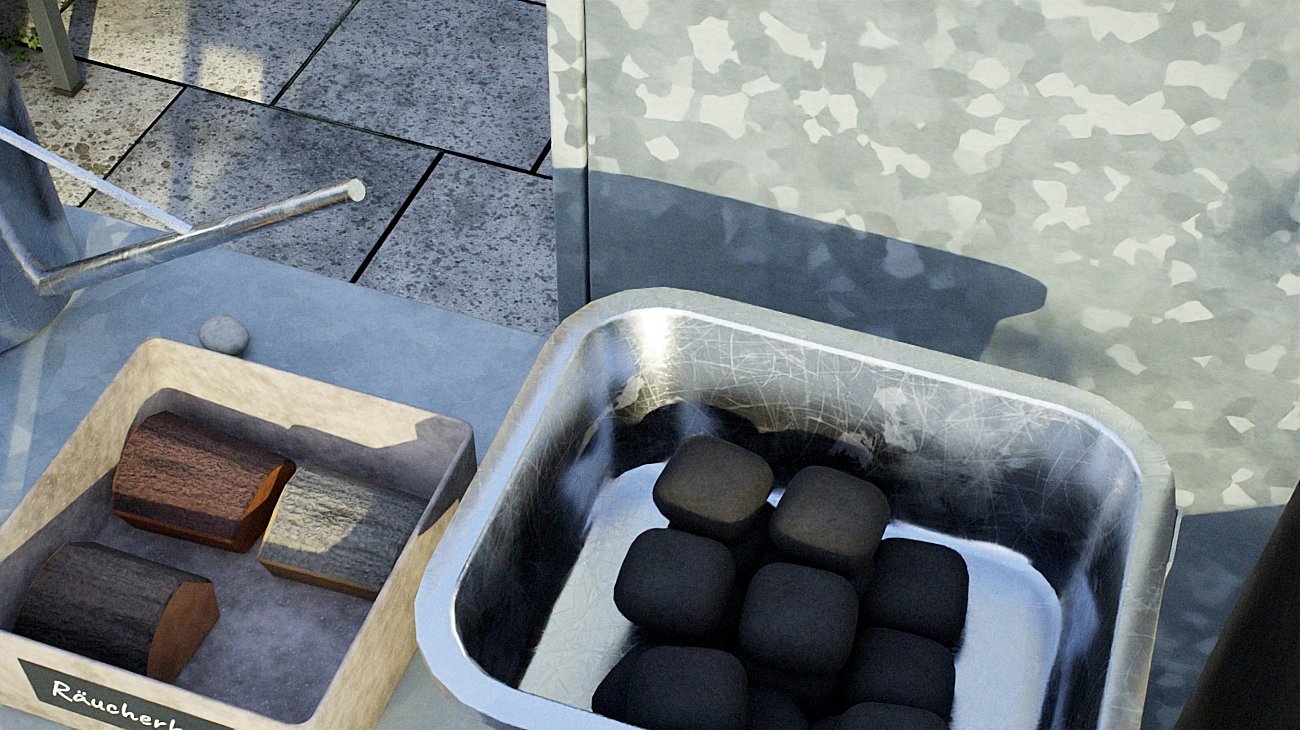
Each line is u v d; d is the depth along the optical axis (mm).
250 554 781
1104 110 745
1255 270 780
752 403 780
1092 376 866
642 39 808
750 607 705
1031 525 771
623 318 755
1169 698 1044
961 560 754
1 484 810
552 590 766
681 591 705
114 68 2637
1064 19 719
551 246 2364
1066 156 771
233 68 2627
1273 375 823
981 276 843
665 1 787
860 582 745
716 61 802
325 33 2693
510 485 690
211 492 760
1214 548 929
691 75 814
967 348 883
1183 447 880
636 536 792
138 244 808
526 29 2704
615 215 903
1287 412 837
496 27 2707
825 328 751
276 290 902
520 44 2677
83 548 729
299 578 760
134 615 710
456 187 2445
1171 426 872
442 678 626
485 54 2658
